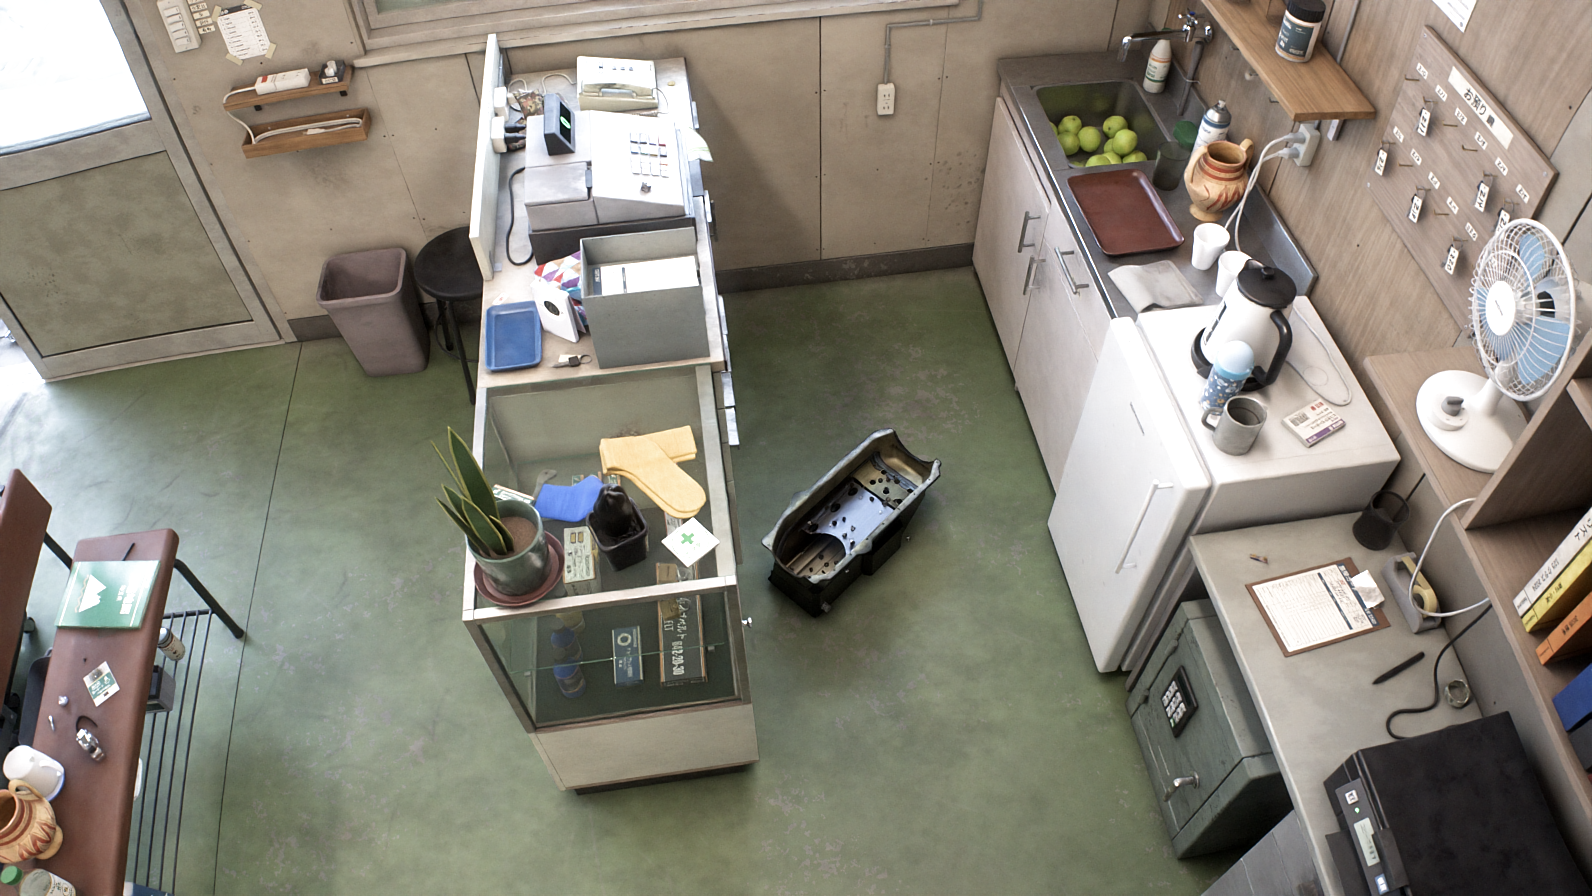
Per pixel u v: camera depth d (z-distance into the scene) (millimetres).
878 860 2411
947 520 2976
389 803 2512
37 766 1991
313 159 2928
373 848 2445
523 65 2803
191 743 2604
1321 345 2205
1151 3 2895
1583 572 1261
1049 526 2887
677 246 2126
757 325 3465
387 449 3178
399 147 2944
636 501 2494
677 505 1919
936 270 3607
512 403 2163
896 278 3587
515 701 2058
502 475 3108
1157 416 2103
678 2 2754
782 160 3166
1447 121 1721
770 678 2691
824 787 2517
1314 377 2150
